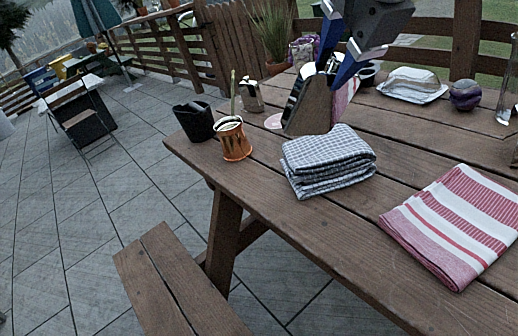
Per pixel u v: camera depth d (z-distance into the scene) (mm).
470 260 369
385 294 387
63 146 3534
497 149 537
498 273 355
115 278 1524
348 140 586
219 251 940
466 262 369
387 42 234
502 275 350
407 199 508
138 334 1220
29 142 4233
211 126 894
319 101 345
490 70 1105
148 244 1043
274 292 1226
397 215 468
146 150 2714
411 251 414
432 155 579
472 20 965
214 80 3309
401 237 432
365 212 512
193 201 1889
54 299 1502
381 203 518
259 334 1096
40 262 1798
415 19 1248
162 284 882
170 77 4743
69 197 2402
